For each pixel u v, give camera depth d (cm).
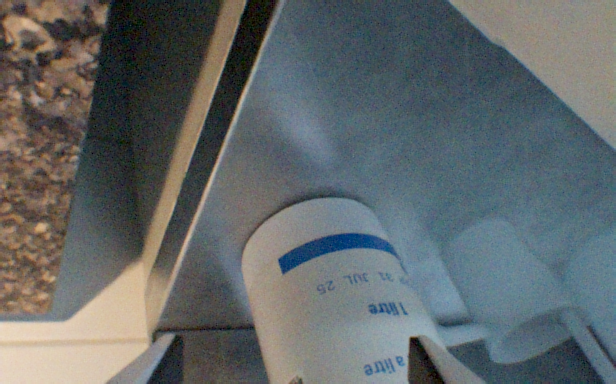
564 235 39.6
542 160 32.2
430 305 41.0
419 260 36.0
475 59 25.1
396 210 31.4
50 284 27.1
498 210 34.6
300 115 24.3
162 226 32.8
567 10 13.0
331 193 28.7
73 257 35.2
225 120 24.3
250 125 23.9
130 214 40.1
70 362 29.9
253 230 28.9
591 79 12.5
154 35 42.2
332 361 21.9
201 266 29.7
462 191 32.0
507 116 28.5
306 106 24.1
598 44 12.2
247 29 23.0
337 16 21.4
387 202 30.6
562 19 13.1
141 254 37.7
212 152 25.5
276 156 25.6
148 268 35.0
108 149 44.5
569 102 13.8
